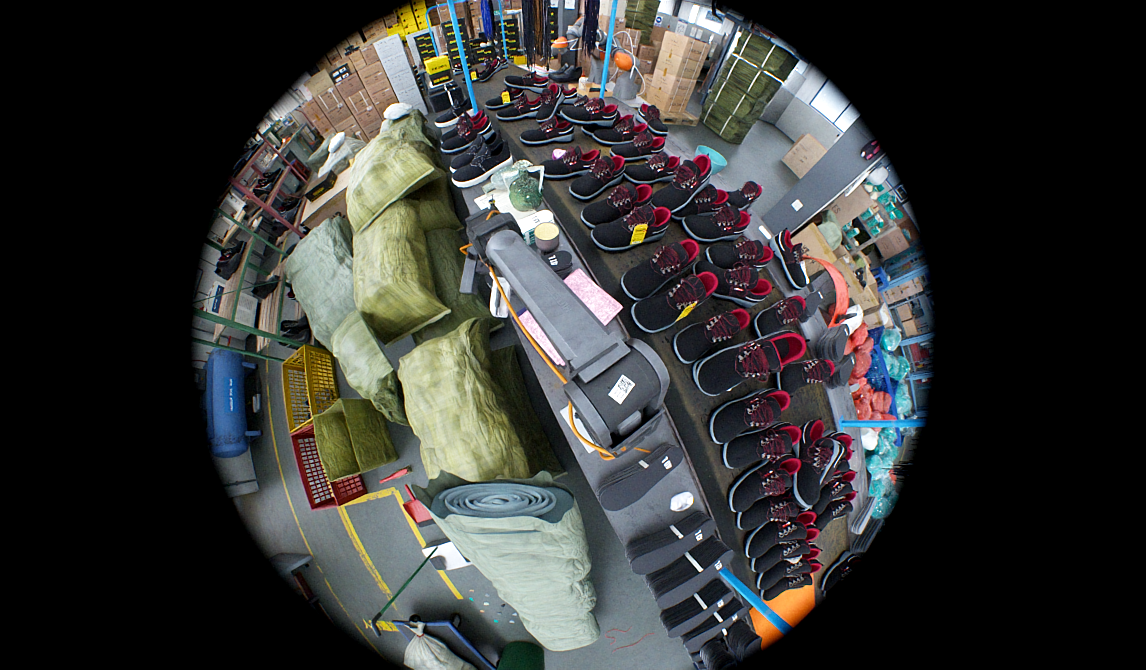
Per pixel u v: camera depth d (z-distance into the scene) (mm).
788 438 417
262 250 1640
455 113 934
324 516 936
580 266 688
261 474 907
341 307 1007
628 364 176
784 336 378
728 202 767
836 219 1070
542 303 211
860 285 1296
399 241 856
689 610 344
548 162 748
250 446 964
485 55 1571
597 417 162
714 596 349
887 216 790
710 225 671
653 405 221
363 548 910
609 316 621
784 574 325
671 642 730
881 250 1985
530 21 463
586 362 178
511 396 1028
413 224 929
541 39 576
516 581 462
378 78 1413
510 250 254
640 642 756
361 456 864
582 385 177
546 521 414
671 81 1760
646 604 892
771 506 417
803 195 1182
